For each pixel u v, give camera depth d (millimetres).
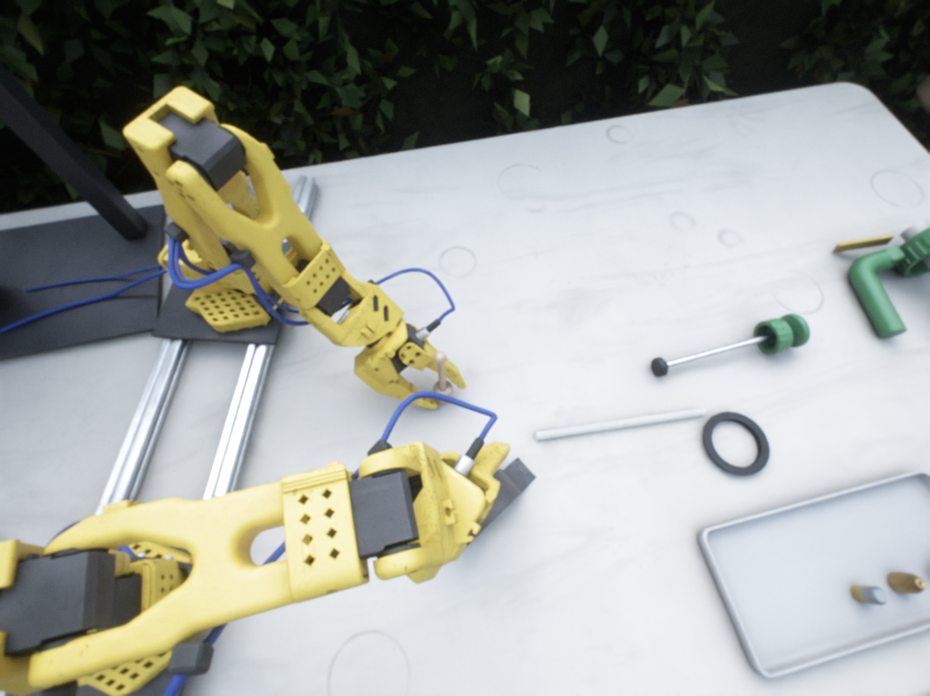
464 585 411
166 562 313
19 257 544
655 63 873
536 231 586
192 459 456
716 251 576
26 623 172
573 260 567
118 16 632
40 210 590
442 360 387
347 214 594
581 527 433
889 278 562
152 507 195
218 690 375
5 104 393
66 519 430
